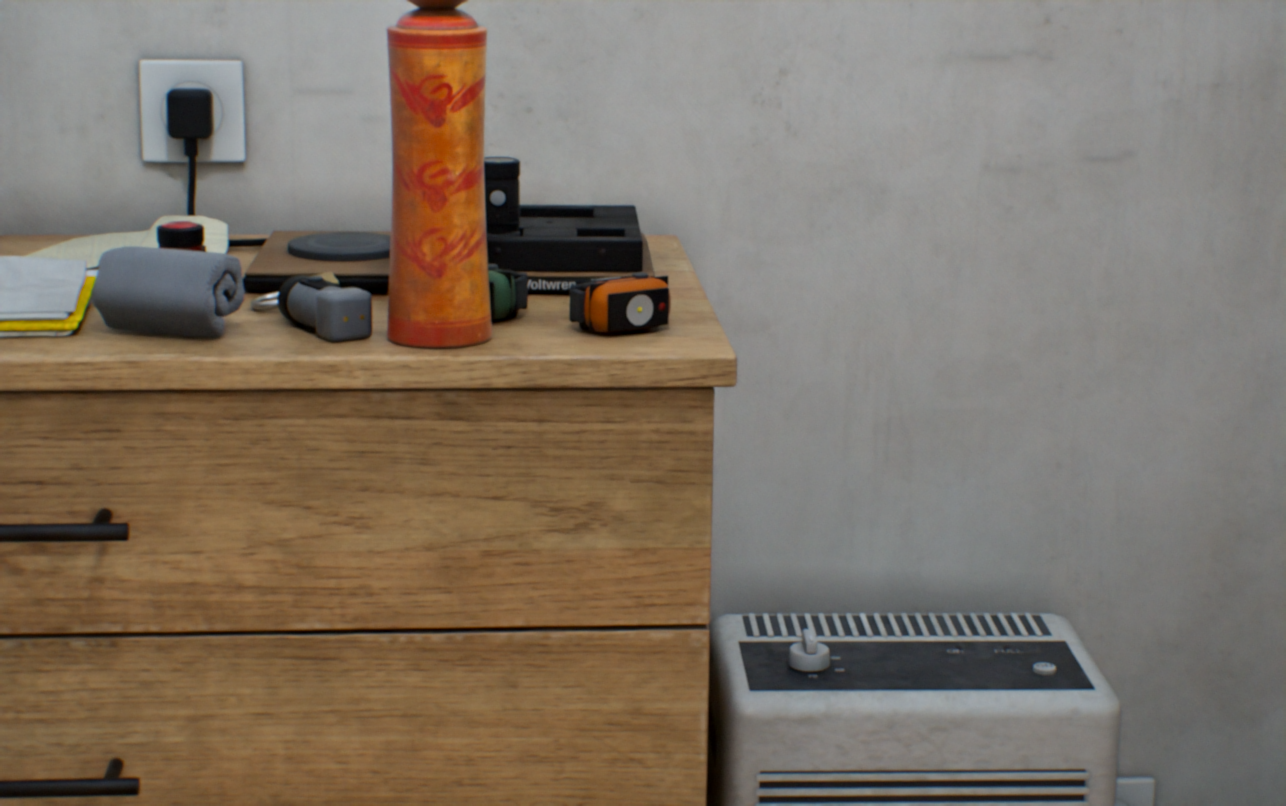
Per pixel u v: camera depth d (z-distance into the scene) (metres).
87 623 1.527
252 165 1.921
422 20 1.474
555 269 1.690
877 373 2.008
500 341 1.538
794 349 1.996
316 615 1.539
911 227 1.979
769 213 1.966
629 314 1.552
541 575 1.545
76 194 1.914
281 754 1.560
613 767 1.582
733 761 1.824
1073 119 1.969
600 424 1.524
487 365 1.496
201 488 1.512
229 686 1.546
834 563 2.046
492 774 1.576
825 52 1.938
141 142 1.909
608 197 1.952
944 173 1.971
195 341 1.524
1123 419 2.036
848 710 1.818
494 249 1.684
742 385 2.000
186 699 1.545
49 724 1.541
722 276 1.976
